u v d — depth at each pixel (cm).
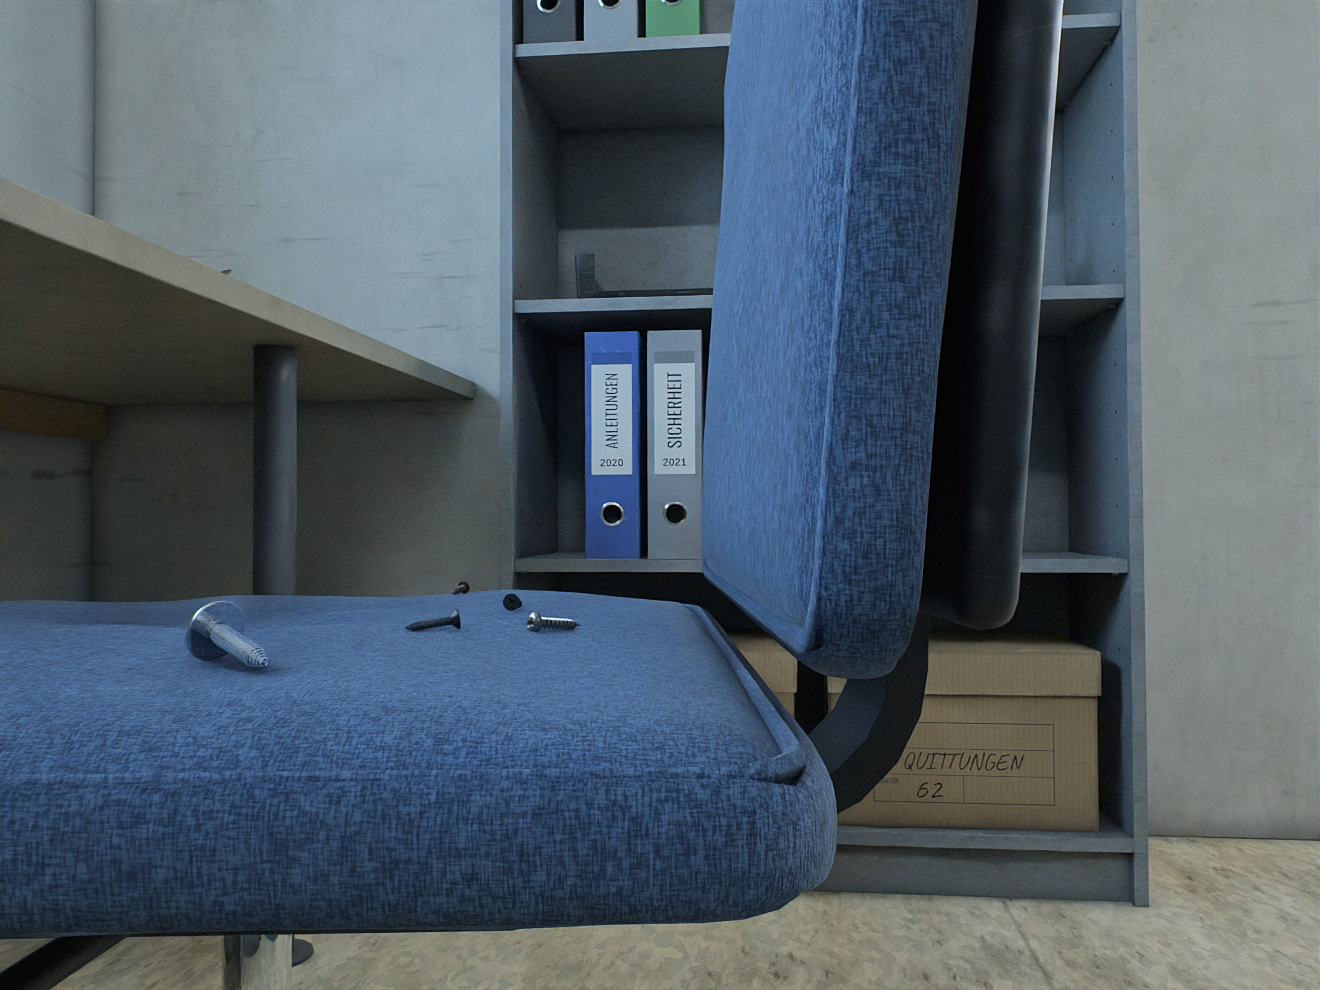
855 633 25.5
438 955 124.4
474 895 22.7
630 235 178.5
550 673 31.9
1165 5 172.0
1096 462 154.5
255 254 187.7
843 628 25.4
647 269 178.1
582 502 178.4
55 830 22.5
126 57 191.1
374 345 138.0
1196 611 169.4
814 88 27.7
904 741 43.1
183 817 22.6
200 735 24.8
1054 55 27.3
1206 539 169.5
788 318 29.7
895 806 144.5
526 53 150.7
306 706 26.4
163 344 123.8
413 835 22.7
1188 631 169.4
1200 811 168.6
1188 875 150.9
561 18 150.9
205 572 187.3
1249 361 169.4
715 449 50.1
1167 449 170.4
